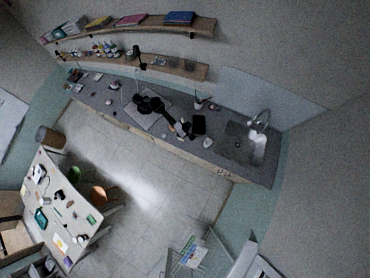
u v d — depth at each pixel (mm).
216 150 956
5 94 1607
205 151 984
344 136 251
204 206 1466
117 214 1738
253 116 908
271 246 394
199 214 1438
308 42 255
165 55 931
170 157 1905
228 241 799
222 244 803
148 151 2042
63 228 1144
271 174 711
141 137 2174
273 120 765
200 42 664
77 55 1415
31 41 1632
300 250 246
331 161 287
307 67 325
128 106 1367
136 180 1900
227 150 1069
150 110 1260
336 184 233
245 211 856
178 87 1257
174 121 846
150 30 771
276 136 804
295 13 220
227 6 376
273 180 685
